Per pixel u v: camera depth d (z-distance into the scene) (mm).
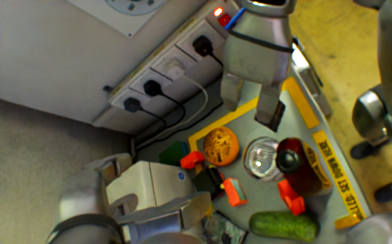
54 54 478
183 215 182
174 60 521
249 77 281
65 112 663
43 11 389
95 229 128
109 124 775
